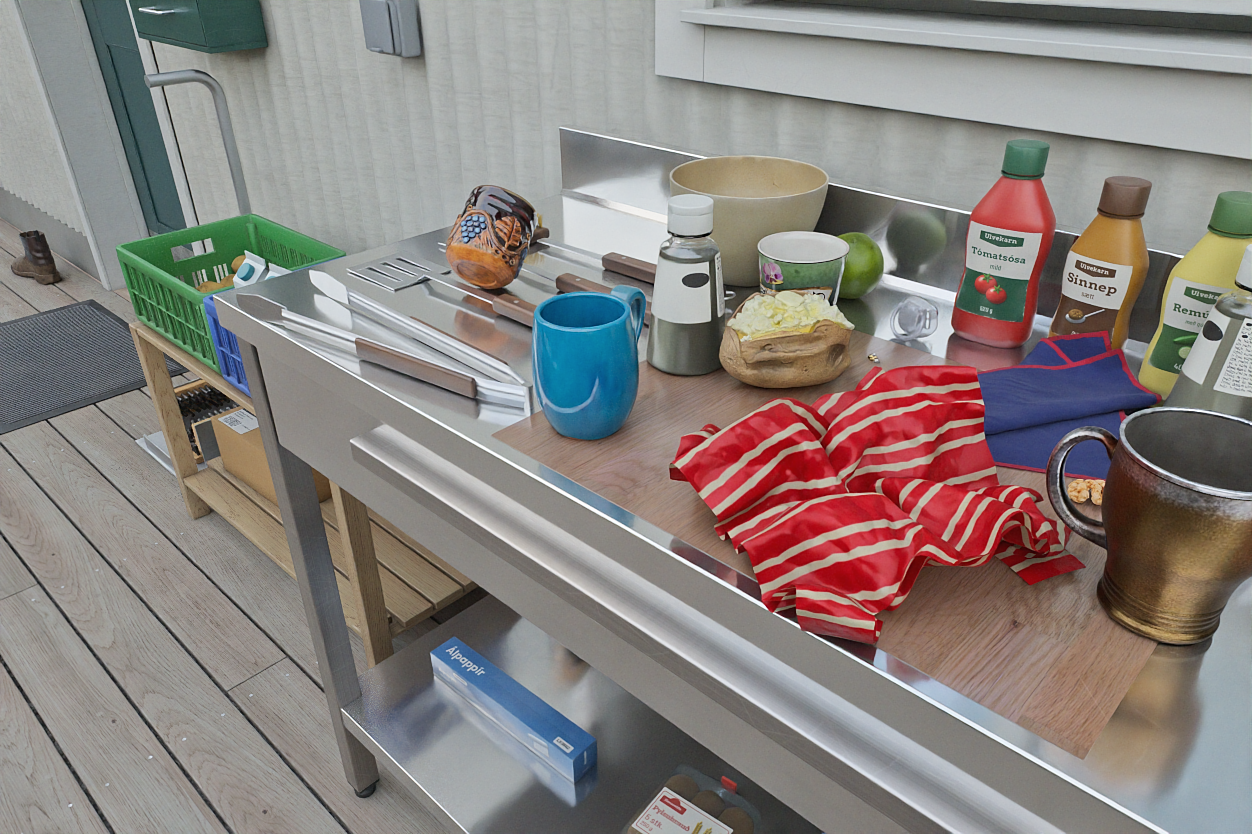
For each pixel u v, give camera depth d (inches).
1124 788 18.58
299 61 75.54
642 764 50.67
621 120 53.36
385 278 43.49
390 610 67.72
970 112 38.24
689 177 43.55
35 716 65.69
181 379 110.98
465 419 31.93
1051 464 22.92
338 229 82.22
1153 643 22.05
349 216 79.57
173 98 96.47
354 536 60.39
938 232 39.89
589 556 29.18
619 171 51.89
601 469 28.99
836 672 22.41
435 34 62.55
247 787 60.10
